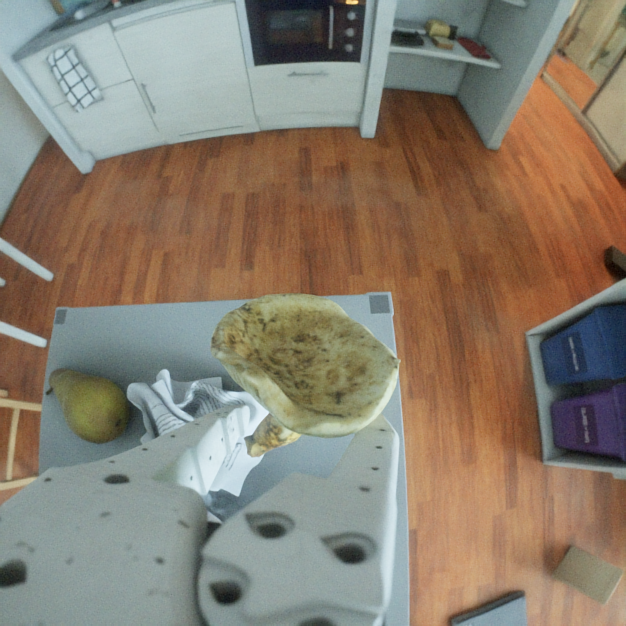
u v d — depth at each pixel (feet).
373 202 4.658
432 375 3.687
